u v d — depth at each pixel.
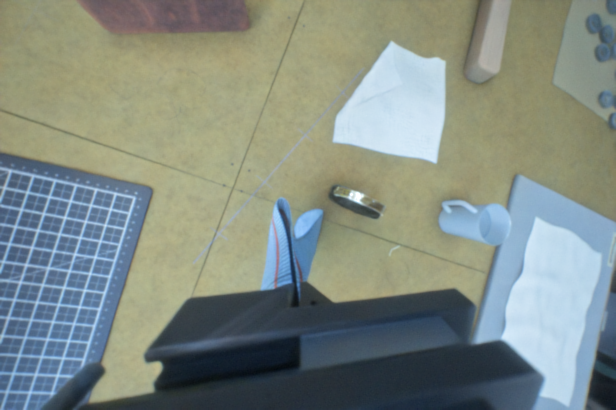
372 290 0.385
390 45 0.381
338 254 0.370
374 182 0.387
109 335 0.290
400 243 0.399
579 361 0.500
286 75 0.349
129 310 0.295
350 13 0.377
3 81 0.265
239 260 0.330
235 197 0.329
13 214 0.264
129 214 0.293
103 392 0.288
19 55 0.268
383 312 0.051
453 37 0.431
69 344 0.277
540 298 0.467
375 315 0.050
